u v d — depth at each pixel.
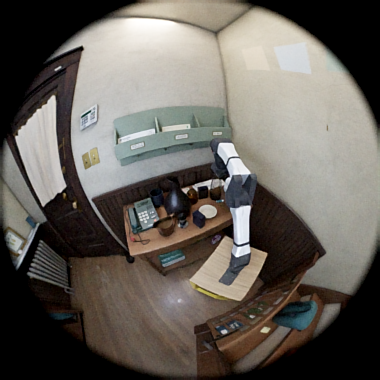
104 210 0.748
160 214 0.750
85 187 0.576
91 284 0.429
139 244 0.558
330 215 0.174
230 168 0.418
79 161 0.460
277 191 0.627
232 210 0.413
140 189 0.827
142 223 0.646
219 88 0.637
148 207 0.725
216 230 0.771
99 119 0.415
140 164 0.744
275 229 0.668
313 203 0.342
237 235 0.393
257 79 0.348
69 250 0.549
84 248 0.764
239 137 0.802
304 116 0.228
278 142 0.512
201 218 0.610
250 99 0.532
